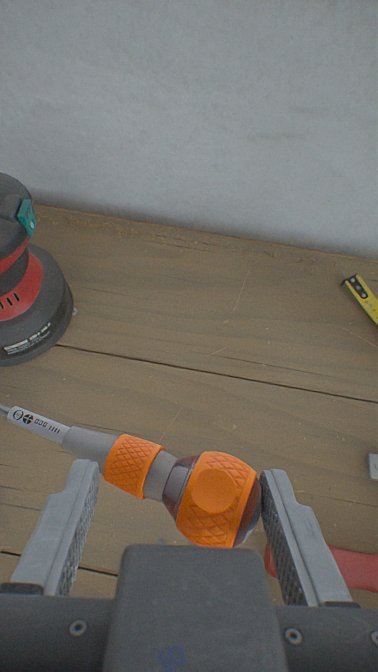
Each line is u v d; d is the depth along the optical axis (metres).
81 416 0.378
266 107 0.378
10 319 0.365
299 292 0.448
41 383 0.391
